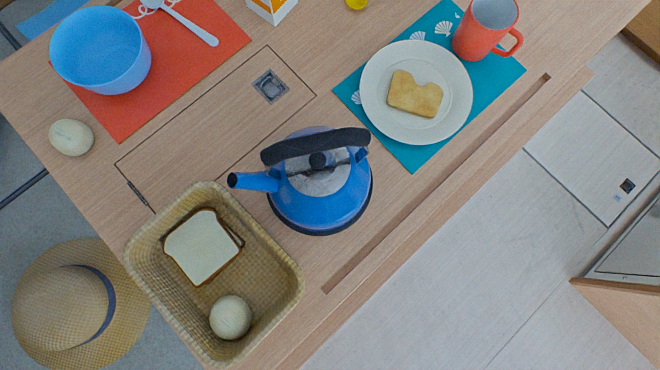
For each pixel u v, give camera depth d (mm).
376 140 590
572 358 1235
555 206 1349
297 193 448
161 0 623
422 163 578
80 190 560
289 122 593
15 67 602
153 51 610
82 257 832
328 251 549
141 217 554
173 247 515
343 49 624
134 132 581
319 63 617
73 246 846
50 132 537
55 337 714
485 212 1338
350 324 1241
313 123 594
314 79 611
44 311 718
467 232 1320
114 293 803
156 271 511
